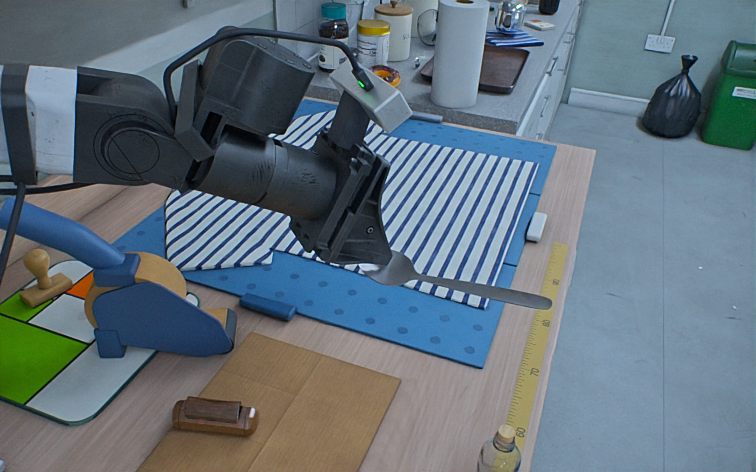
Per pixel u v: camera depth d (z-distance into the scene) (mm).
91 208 1034
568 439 1769
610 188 3020
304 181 475
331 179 490
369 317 833
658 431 1803
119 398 710
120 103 388
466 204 1080
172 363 758
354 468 638
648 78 3669
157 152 403
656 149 3407
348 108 483
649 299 2312
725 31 3395
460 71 1391
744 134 3385
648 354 2068
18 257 917
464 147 1281
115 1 1002
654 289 2364
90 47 977
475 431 688
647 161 3280
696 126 3693
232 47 403
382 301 861
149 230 989
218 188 448
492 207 1074
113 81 418
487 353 785
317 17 1680
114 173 407
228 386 724
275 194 468
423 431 685
